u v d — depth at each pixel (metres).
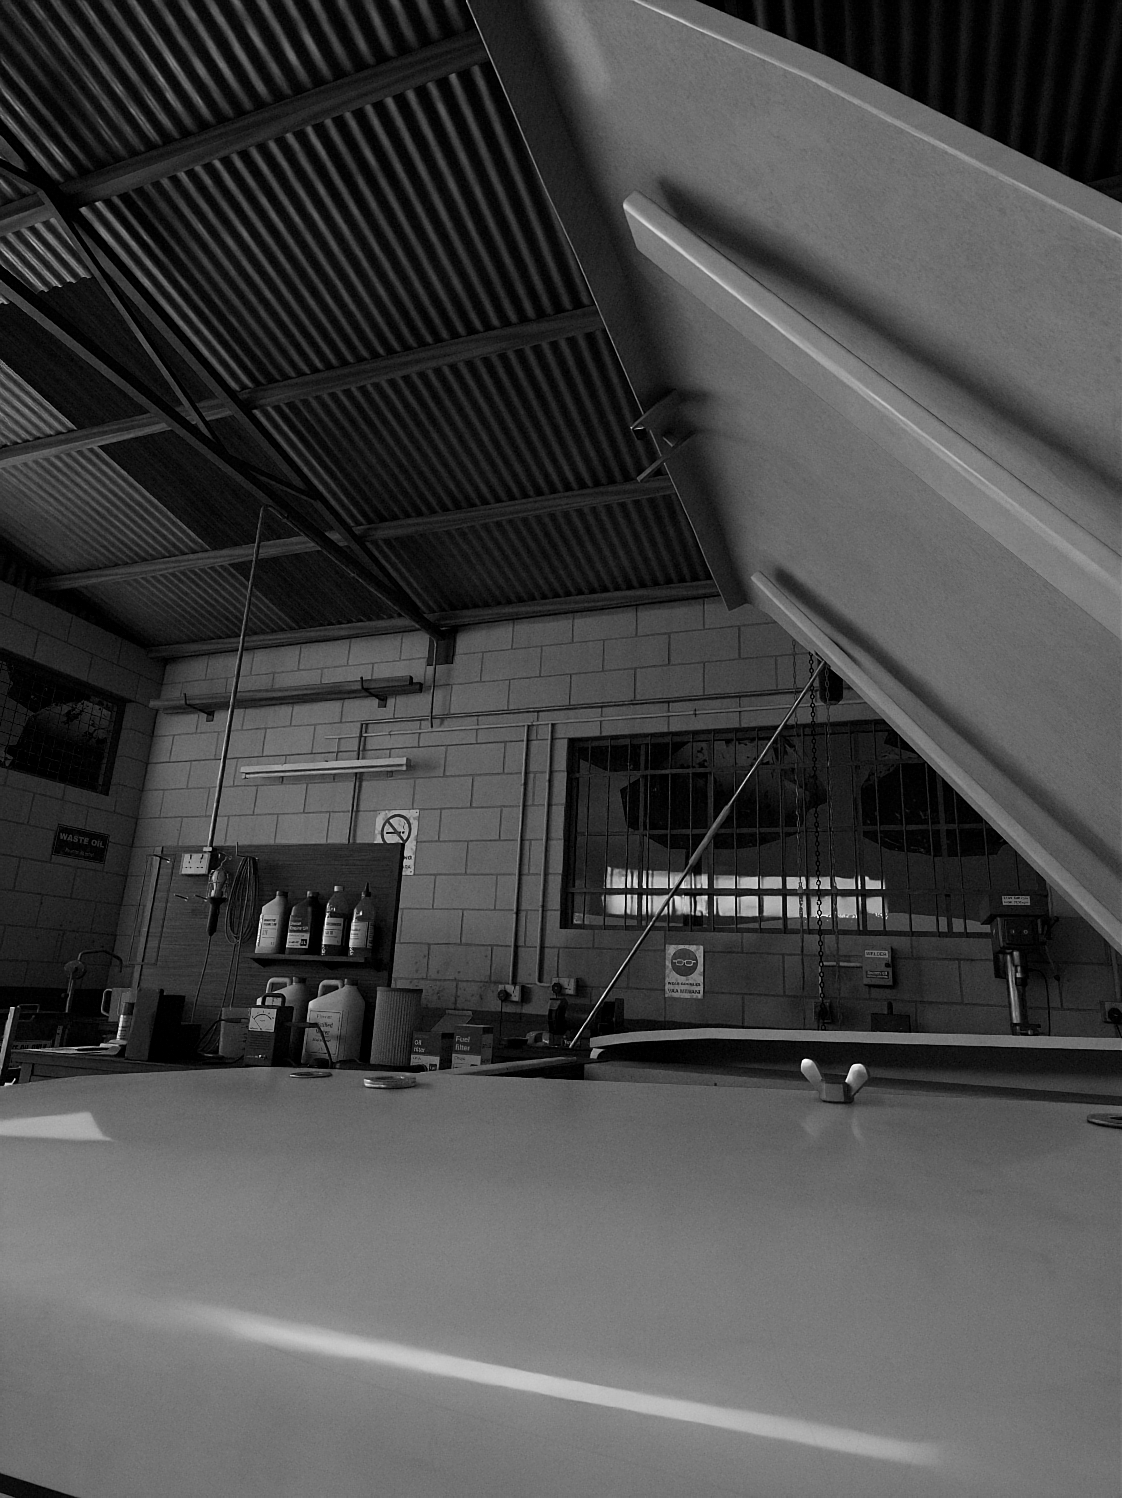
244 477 3.876
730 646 4.886
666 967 4.525
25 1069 3.060
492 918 4.948
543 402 3.834
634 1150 0.262
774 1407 0.164
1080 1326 0.161
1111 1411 0.150
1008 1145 0.271
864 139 0.558
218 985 3.414
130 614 5.913
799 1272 0.182
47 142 3.018
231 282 3.443
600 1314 0.184
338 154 2.950
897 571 1.176
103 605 5.822
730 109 0.648
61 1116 0.327
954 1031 3.992
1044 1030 3.871
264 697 5.717
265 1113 0.332
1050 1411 0.153
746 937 4.428
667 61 0.660
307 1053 3.031
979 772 1.450
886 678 1.505
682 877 1.634
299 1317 0.202
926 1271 0.177
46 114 2.932
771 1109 0.340
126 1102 0.361
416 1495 0.178
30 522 5.039
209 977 3.439
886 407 0.683
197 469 4.482
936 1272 0.176
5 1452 0.215
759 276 0.840
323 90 2.730
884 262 0.650
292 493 4.250
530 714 5.220
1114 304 0.494
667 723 4.895
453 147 2.890
